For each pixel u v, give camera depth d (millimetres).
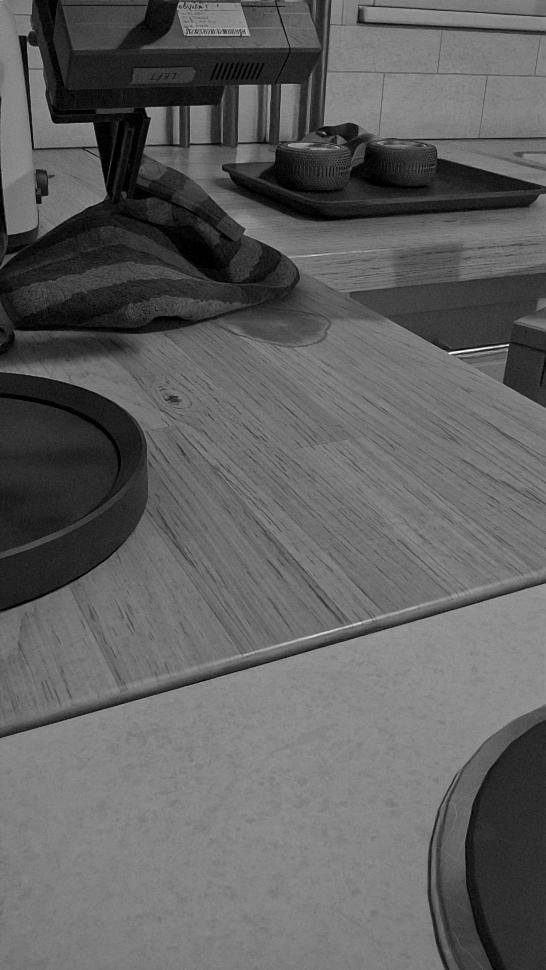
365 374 521
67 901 209
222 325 587
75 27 392
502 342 908
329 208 871
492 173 1062
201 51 410
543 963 192
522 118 1521
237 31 418
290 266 641
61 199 919
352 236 826
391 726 266
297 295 653
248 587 329
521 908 204
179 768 248
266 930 205
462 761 254
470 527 373
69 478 362
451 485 405
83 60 394
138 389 487
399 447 438
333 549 354
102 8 399
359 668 288
